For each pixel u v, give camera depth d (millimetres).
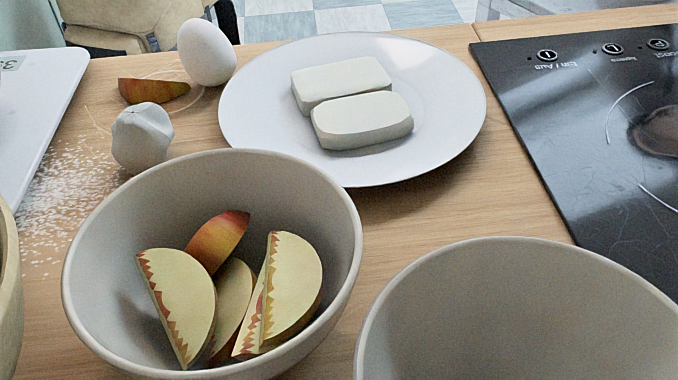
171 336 275
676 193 366
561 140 408
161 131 389
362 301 322
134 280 306
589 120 423
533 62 483
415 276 258
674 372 235
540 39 510
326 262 308
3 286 230
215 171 325
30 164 394
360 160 396
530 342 280
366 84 439
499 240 265
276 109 446
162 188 317
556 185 376
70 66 485
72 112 468
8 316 231
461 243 263
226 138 404
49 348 309
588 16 544
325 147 407
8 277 234
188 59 455
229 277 310
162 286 284
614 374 259
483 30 534
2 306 225
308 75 452
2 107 445
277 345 272
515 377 277
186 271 286
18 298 247
